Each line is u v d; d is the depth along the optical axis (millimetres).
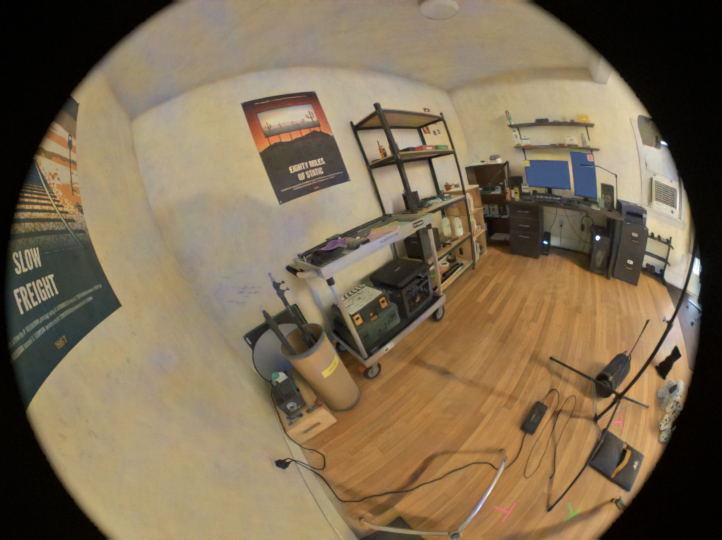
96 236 232
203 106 642
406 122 1350
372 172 1482
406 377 1270
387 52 787
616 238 660
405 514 511
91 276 201
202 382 603
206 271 1053
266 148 1012
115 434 112
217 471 320
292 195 1220
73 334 105
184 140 687
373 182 1480
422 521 450
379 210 1624
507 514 291
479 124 1695
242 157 956
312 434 1057
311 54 690
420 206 1508
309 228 1357
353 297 1406
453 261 2142
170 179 740
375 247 1014
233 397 778
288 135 1048
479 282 1844
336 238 1284
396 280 1339
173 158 696
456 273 1932
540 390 737
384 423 1027
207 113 687
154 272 608
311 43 554
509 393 843
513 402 785
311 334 1022
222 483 294
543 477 340
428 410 1000
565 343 846
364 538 421
